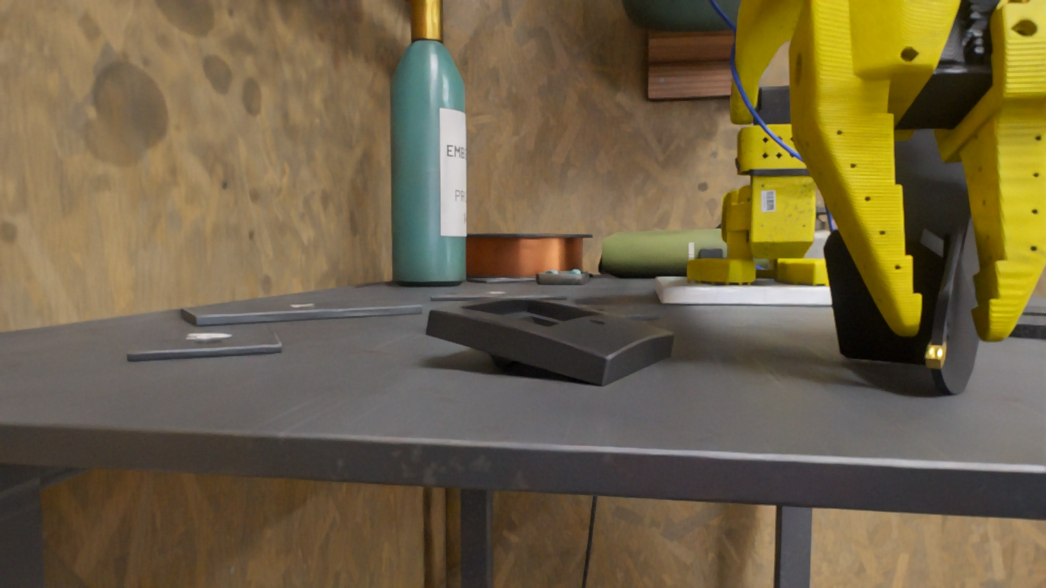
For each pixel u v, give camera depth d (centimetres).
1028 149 18.6
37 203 36.4
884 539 105.1
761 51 42.0
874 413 16.4
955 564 103.7
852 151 19.3
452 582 116.3
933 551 104.1
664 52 98.0
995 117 18.8
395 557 91.5
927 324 21.9
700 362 23.7
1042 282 99.3
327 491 71.1
